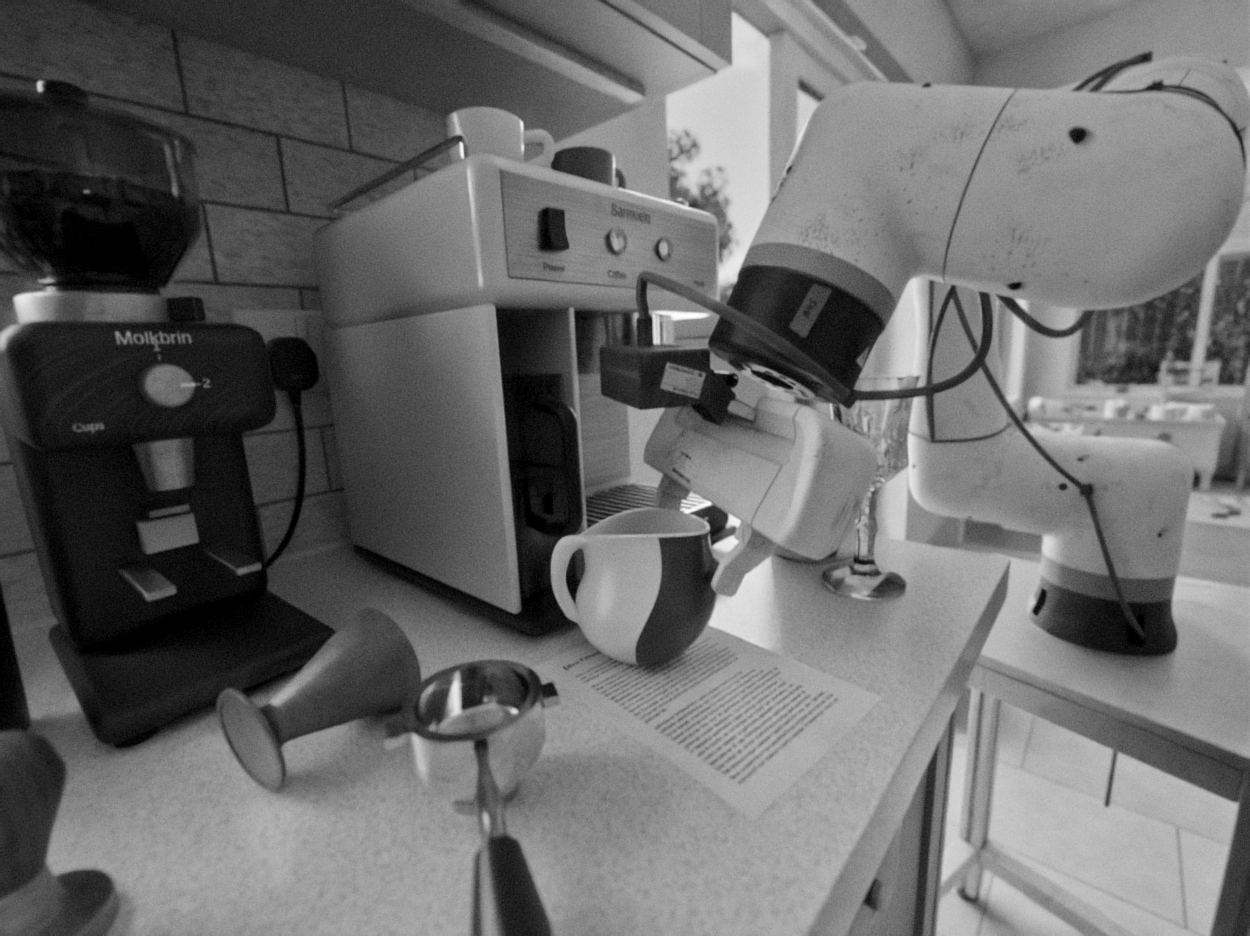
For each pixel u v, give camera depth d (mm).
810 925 199
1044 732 1591
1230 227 250
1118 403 4364
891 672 350
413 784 275
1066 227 273
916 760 300
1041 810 1327
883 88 325
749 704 325
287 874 228
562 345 423
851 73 1979
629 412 1028
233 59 532
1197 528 3168
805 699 327
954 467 768
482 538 413
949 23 2274
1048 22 2369
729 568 338
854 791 258
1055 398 4875
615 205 428
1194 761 534
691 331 2419
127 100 480
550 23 517
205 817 259
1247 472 4168
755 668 361
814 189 328
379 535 535
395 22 504
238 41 520
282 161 571
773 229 342
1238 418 4160
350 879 225
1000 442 755
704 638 402
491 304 364
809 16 1683
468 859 232
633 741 299
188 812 262
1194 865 1168
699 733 302
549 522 418
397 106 652
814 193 327
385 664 308
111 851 242
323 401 624
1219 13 2110
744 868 222
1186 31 2174
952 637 388
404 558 507
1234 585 2441
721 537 569
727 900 209
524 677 268
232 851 240
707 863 225
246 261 557
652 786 267
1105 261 270
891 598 452
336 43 532
